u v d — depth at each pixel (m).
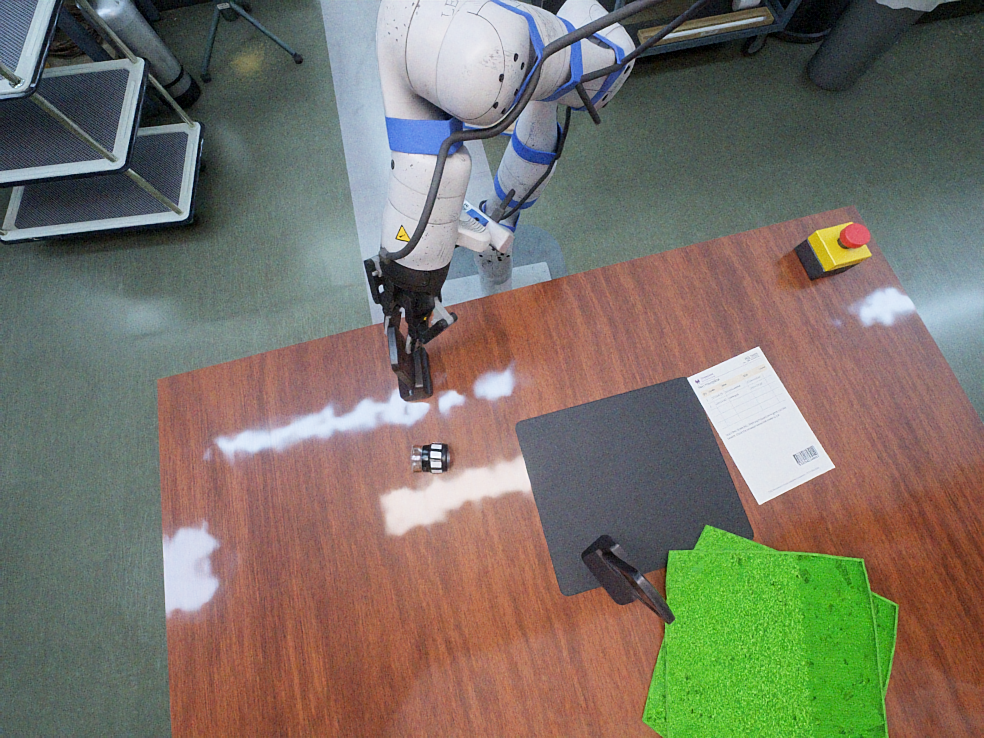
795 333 0.639
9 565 1.256
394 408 0.617
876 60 1.594
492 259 0.875
